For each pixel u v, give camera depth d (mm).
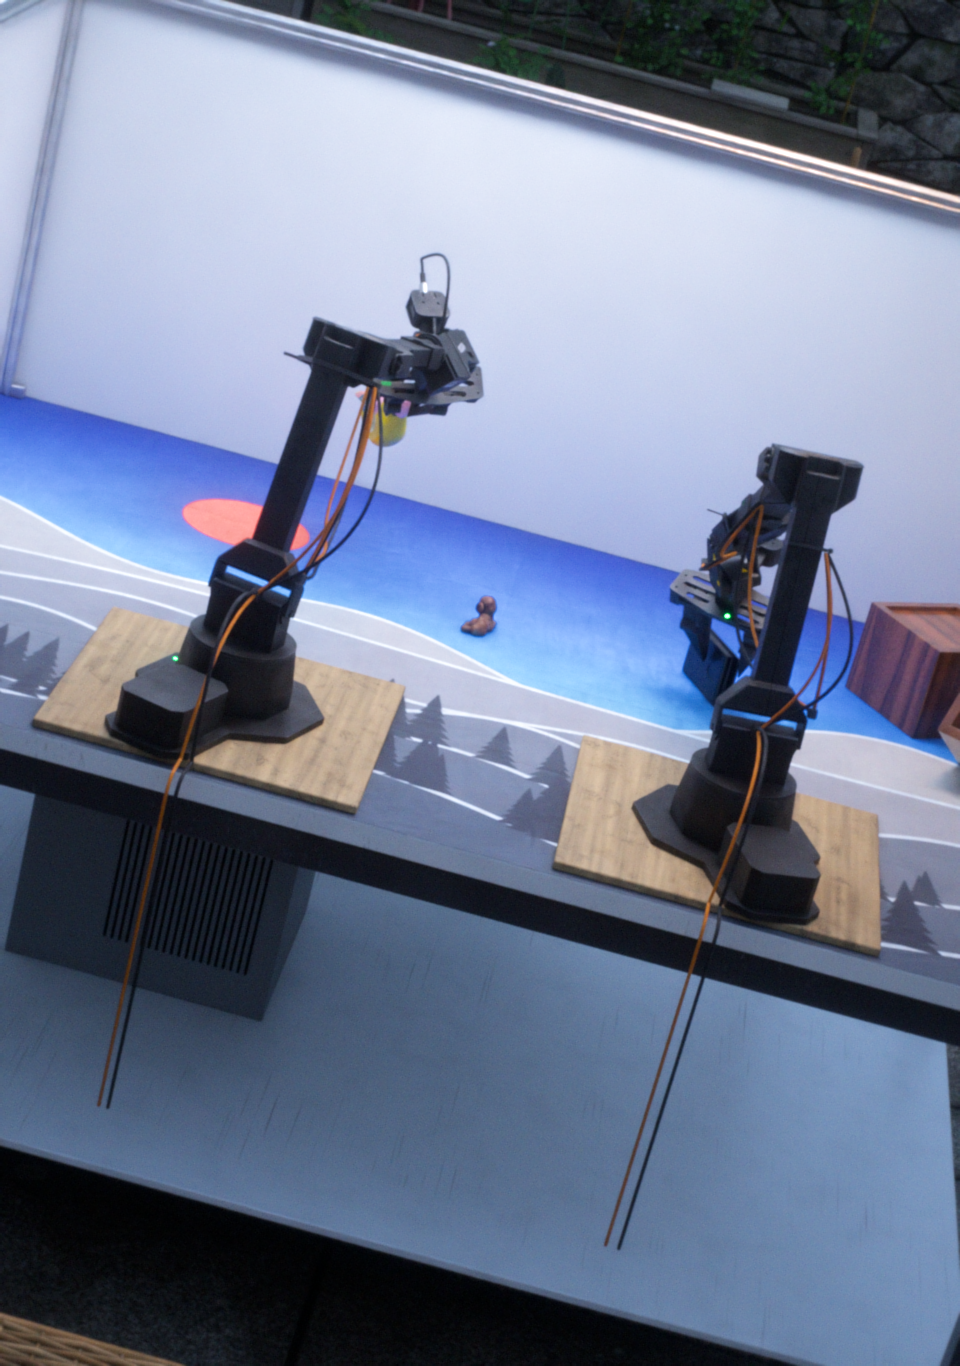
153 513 3767
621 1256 3430
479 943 4077
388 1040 3766
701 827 3178
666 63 9636
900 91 9781
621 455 3997
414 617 3651
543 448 4007
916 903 3223
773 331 3905
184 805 3101
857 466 3123
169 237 3958
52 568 3511
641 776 3335
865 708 3741
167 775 3079
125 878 3675
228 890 3664
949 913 3220
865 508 3983
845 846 3292
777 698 3164
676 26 9543
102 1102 3465
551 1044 3861
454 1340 3598
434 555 3876
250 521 3826
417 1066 3723
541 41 9807
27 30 3655
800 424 3949
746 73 9832
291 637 3247
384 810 3112
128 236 3965
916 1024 3093
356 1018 3799
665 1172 3630
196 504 3836
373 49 3808
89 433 3992
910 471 3955
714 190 3843
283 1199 3369
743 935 3067
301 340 3991
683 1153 3683
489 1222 3429
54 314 4020
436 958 4005
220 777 3086
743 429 3962
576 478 4017
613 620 3814
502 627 3693
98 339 4026
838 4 9708
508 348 3959
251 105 3875
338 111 3864
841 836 3316
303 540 3808
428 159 3874
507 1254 3376
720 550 3451
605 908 3075
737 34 9791
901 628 3695
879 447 3948
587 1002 3993
